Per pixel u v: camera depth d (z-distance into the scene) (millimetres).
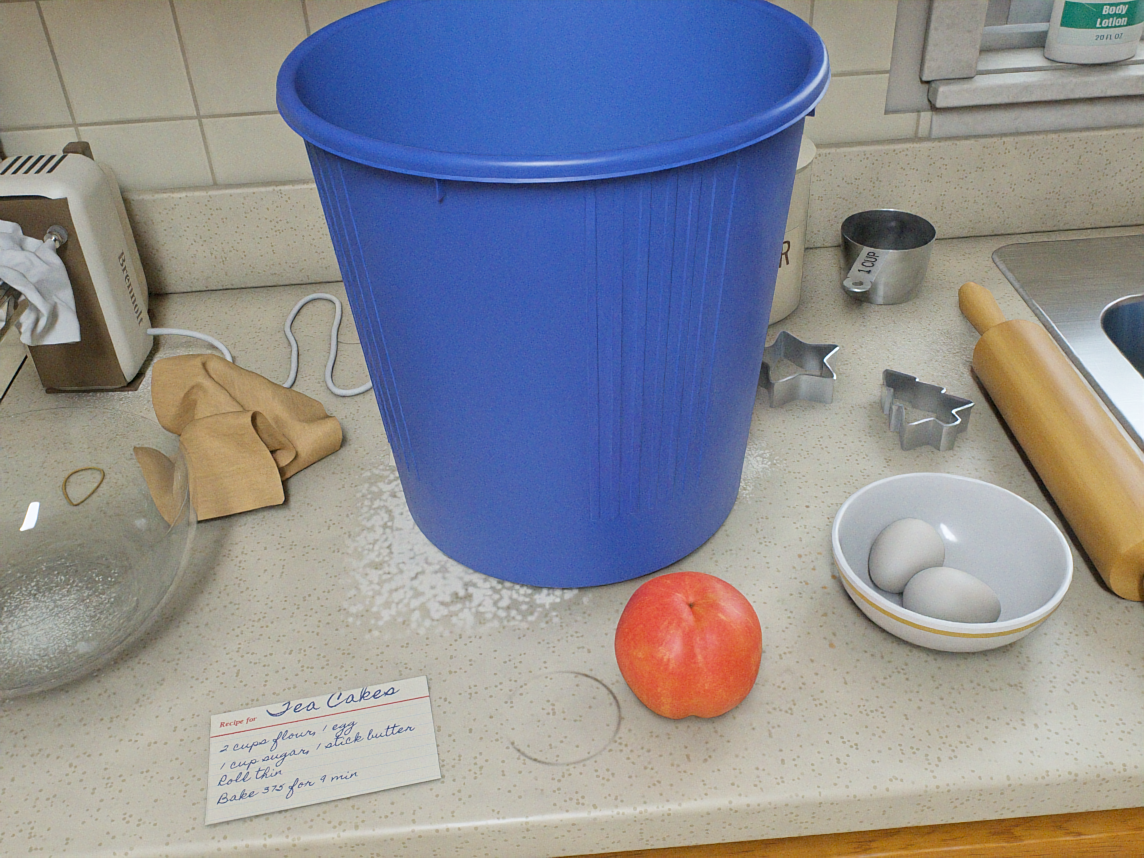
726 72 743
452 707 671
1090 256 1068
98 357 931
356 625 729
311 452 852
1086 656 682
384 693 680
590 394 626
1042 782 617
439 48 765
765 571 752
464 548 739
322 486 845
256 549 792
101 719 675
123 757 652
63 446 900
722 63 744
